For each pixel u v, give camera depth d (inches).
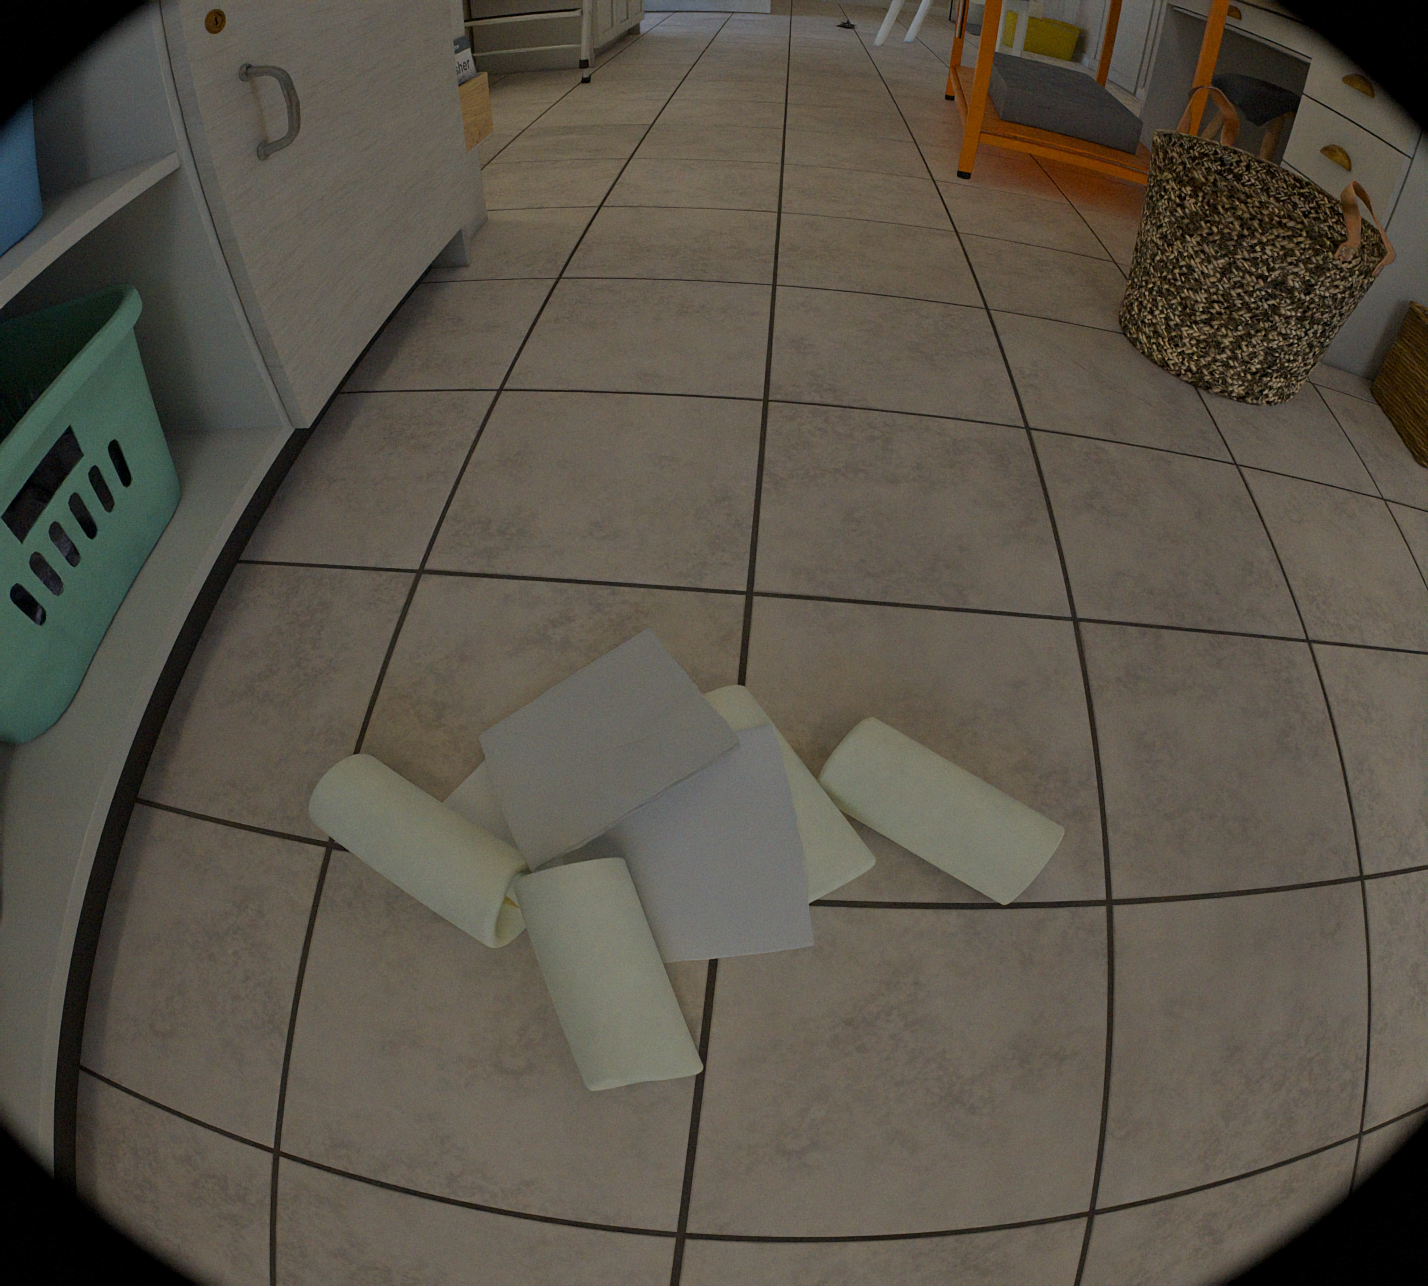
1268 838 23.07
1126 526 31.63
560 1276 14.88
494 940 19.79
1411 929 20.06
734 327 39.21
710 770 21.69
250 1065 18.17
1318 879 21.92
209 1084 17.49
